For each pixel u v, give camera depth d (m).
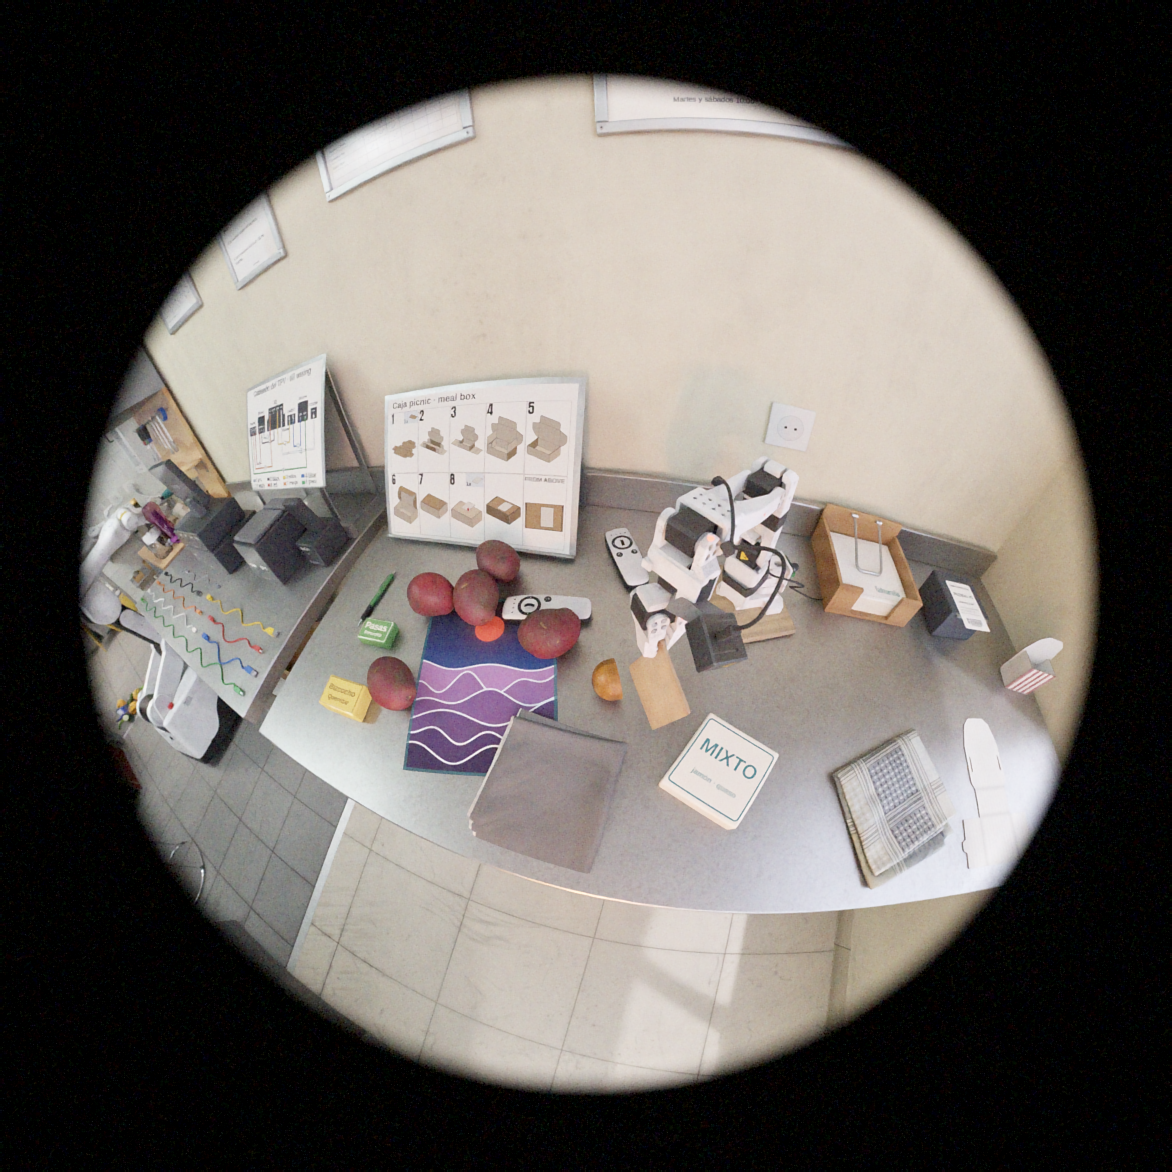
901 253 0.245
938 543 0.541
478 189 0.315
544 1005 0.616
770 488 0.328
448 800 0.380
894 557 0.546
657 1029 0.542
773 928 0.730
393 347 0.561
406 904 0.833
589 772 0.398
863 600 0.501
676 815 0.361
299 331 0.527
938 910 0.377
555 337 0.517
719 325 0.439
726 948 0.713
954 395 0.354
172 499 1.397
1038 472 0.347
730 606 0.542
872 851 0.268
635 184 0.292
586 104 0.205
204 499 0.600
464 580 0.531
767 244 0.315
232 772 1.072
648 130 0.221
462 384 0.573
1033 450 0.328
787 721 0.423
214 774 1.043
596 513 0.728
